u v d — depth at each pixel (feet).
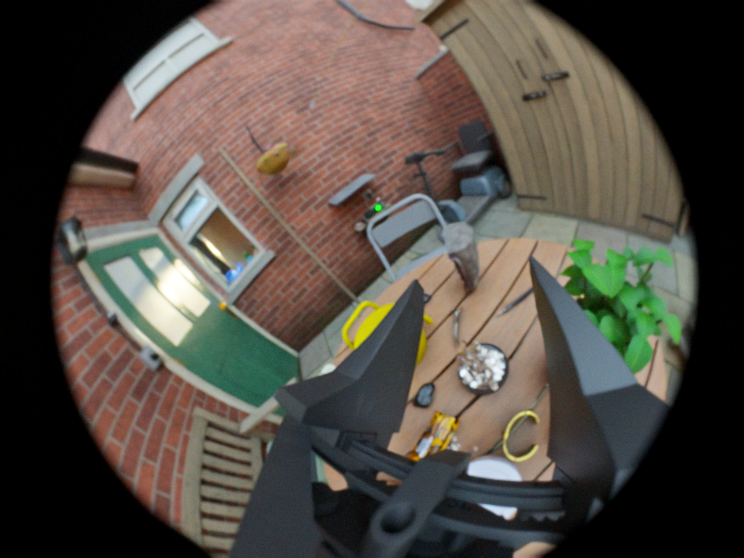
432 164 6.187
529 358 0.681
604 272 0.228
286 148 3.291
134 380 0.881
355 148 4.926
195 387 1.931
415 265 3.367
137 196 2.189
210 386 2.230
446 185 6.758
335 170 4.951
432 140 5.828
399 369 0.251
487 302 1.077
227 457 1.401
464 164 5.034
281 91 3.251
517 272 1.056
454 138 6.169
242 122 3.206
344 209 5.489
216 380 2.496
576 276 0.342
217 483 0.880
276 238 4.904
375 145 5.127
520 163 3.376
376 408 0.214
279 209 4.674
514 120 2.546
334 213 5.403
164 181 2.636
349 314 6.224
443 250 3.173
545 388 1.710
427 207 2.940
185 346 2.310
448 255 0.970
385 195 5.879
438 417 0.669
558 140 2.010
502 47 1.103
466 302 1.186
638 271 0.168
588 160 1.663
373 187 5.620
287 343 6.057
